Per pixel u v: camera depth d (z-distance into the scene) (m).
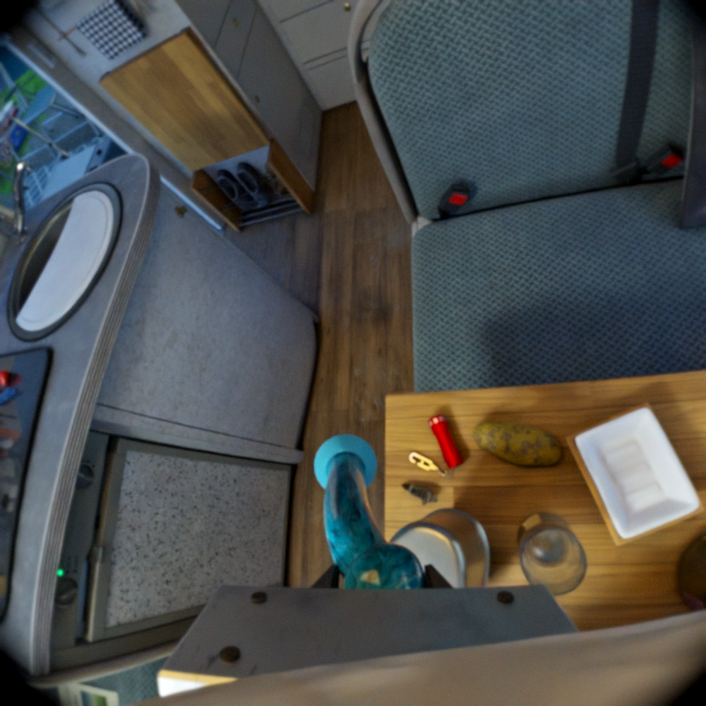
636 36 0.596
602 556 0.426
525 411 0.508
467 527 0.362
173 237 0.951
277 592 0.151
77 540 0.726
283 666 0.110
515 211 0.915
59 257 0.916
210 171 1.834
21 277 0.992
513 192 0.946
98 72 1.330
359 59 0.743
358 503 0.252
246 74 1.476
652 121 0.738
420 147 0.856
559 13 0.587
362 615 0.136
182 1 1.150
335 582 0.198
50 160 3.386
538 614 0.131
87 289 0.823
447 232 0.961
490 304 0.867
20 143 3.922
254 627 0.129
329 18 1.658
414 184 0.957
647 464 0.419
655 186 0.815
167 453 0.962
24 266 1.000
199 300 1.024
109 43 1.163
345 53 1.816
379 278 1.658
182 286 0.972
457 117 0.785
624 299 0.766
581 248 0.829
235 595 0.148
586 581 0.423
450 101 0.753
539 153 0.845
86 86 1.380
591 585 0.420
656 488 0.407
